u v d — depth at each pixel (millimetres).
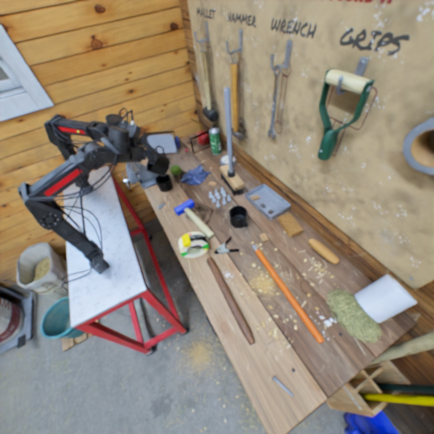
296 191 929
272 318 758
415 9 391
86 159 659
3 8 873
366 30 468
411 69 432
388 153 538
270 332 723
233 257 919
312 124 702
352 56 514
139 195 1799
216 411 1293
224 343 720
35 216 625
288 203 1037
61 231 719
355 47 500
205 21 967
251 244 950
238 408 1291
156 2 1079
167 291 1580
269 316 758
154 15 1108
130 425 1294
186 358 1481
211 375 1406
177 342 1548
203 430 1247
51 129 948
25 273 1515
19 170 1268
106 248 1027
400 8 408
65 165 648
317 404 602
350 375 634
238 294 818
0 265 1606
